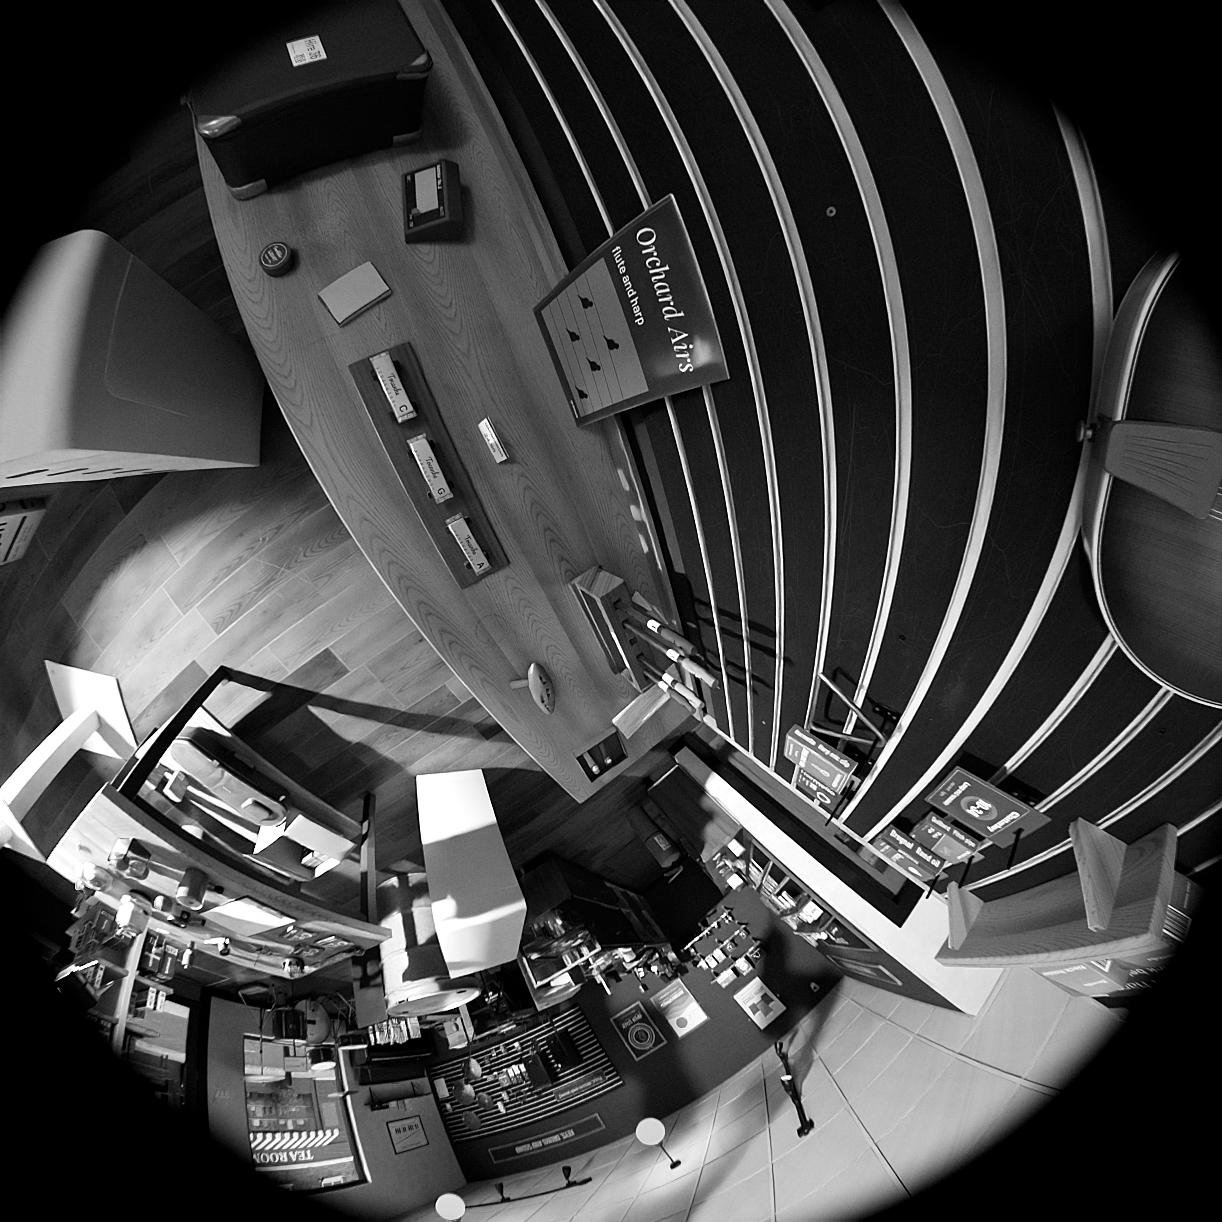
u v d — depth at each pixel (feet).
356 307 0.930
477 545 1.522
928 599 0.803
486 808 4.518
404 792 4.791
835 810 1.533
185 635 2.343
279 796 2.801
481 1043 7.171
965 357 0.397
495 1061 6.363
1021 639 0.562
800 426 0.913
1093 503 0.196
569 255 1.219
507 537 1.754
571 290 1.147
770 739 2.249
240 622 2.795
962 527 0.613
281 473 2.667
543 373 1.532
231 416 1.699
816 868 4.770
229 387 1.550
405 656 4.196
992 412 0.426
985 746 0.731
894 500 0.771
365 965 4.261
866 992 4.367
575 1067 5.628
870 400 0.671
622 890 10.716
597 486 1.938
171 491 1.877
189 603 2.320
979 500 0.560
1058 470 0.321
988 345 0.335
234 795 2.328
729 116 0.326
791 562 1.282
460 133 0.687
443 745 4.950
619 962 6.844
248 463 2.165
